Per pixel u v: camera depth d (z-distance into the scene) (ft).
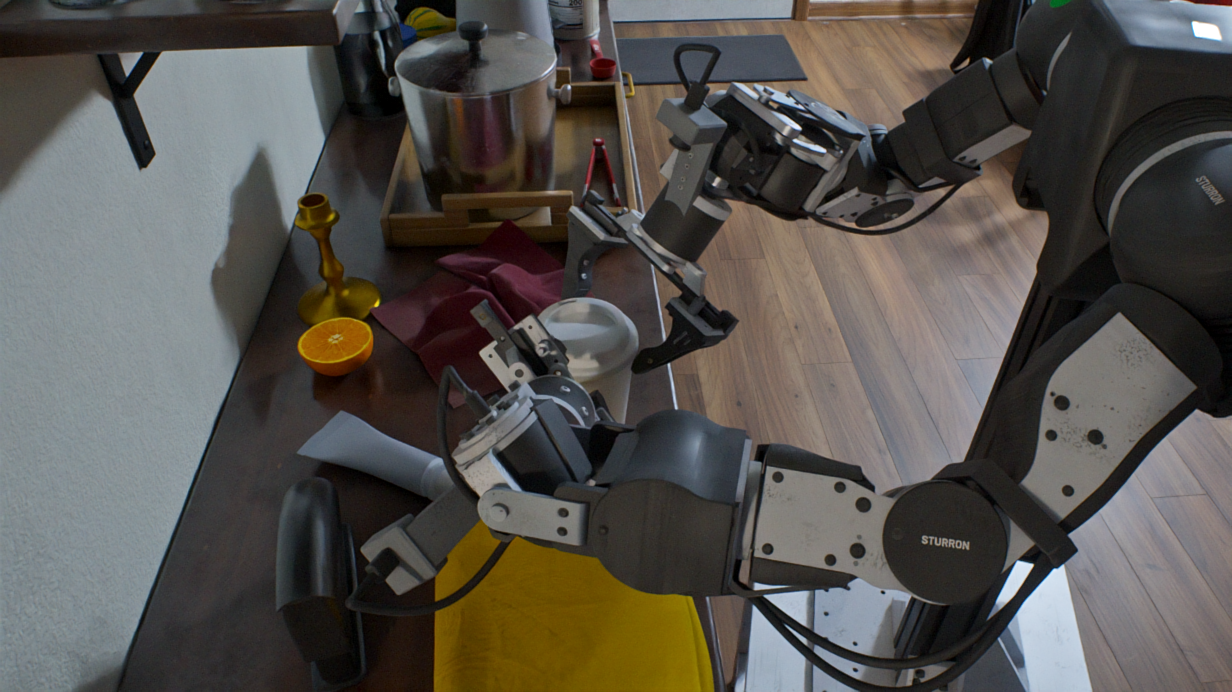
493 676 2.014
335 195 3.661
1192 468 6.192
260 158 3.180
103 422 2.036
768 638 3.474
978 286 7.831
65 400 1.886
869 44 12.070
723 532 1.373
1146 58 1.613
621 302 3.110
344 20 1.750
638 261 3.302
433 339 2.867
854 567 1.351
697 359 7.072
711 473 1.443
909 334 7.318
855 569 1.350
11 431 1.696
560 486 1.417
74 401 1.920
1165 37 1.654
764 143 2.170
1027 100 2.285
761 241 8.363
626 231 2.369
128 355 2.167
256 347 2.921
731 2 12.520
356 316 3.016
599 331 2.318
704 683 2.014
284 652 2.076
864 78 11.210
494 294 3.058
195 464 2.520
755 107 2.130
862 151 2.447
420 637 2.109
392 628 2.127
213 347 2.688
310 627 1.826
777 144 2.227
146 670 2.037
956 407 6.660
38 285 1.807
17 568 1.692
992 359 7.081
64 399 1.882
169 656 2.065
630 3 12.423
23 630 1.699
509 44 3.294
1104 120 1.685
